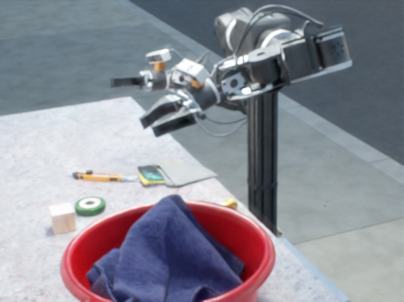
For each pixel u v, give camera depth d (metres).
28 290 1.411
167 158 1.998
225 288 1.307
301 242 3.082
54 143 2.133
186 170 1.863
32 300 1.379
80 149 2.082
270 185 1.836
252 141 1.798
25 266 1.494
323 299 1.347
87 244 1.340
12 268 1.489
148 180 1.829
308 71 1.346
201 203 1.429
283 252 1.507
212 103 1.378
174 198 1.423
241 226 1.373
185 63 1.380
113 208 1.723
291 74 1.353
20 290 1.412
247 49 1.665
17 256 1.533
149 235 1.305
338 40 1.336
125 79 1.828
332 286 1.950
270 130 1.775
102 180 1.867
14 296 1.394
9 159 2.030
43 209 1.732
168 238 1.314
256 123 1.755
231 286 1.310
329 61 1.343
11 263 1.507
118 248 1.414
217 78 1.382
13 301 1.379
